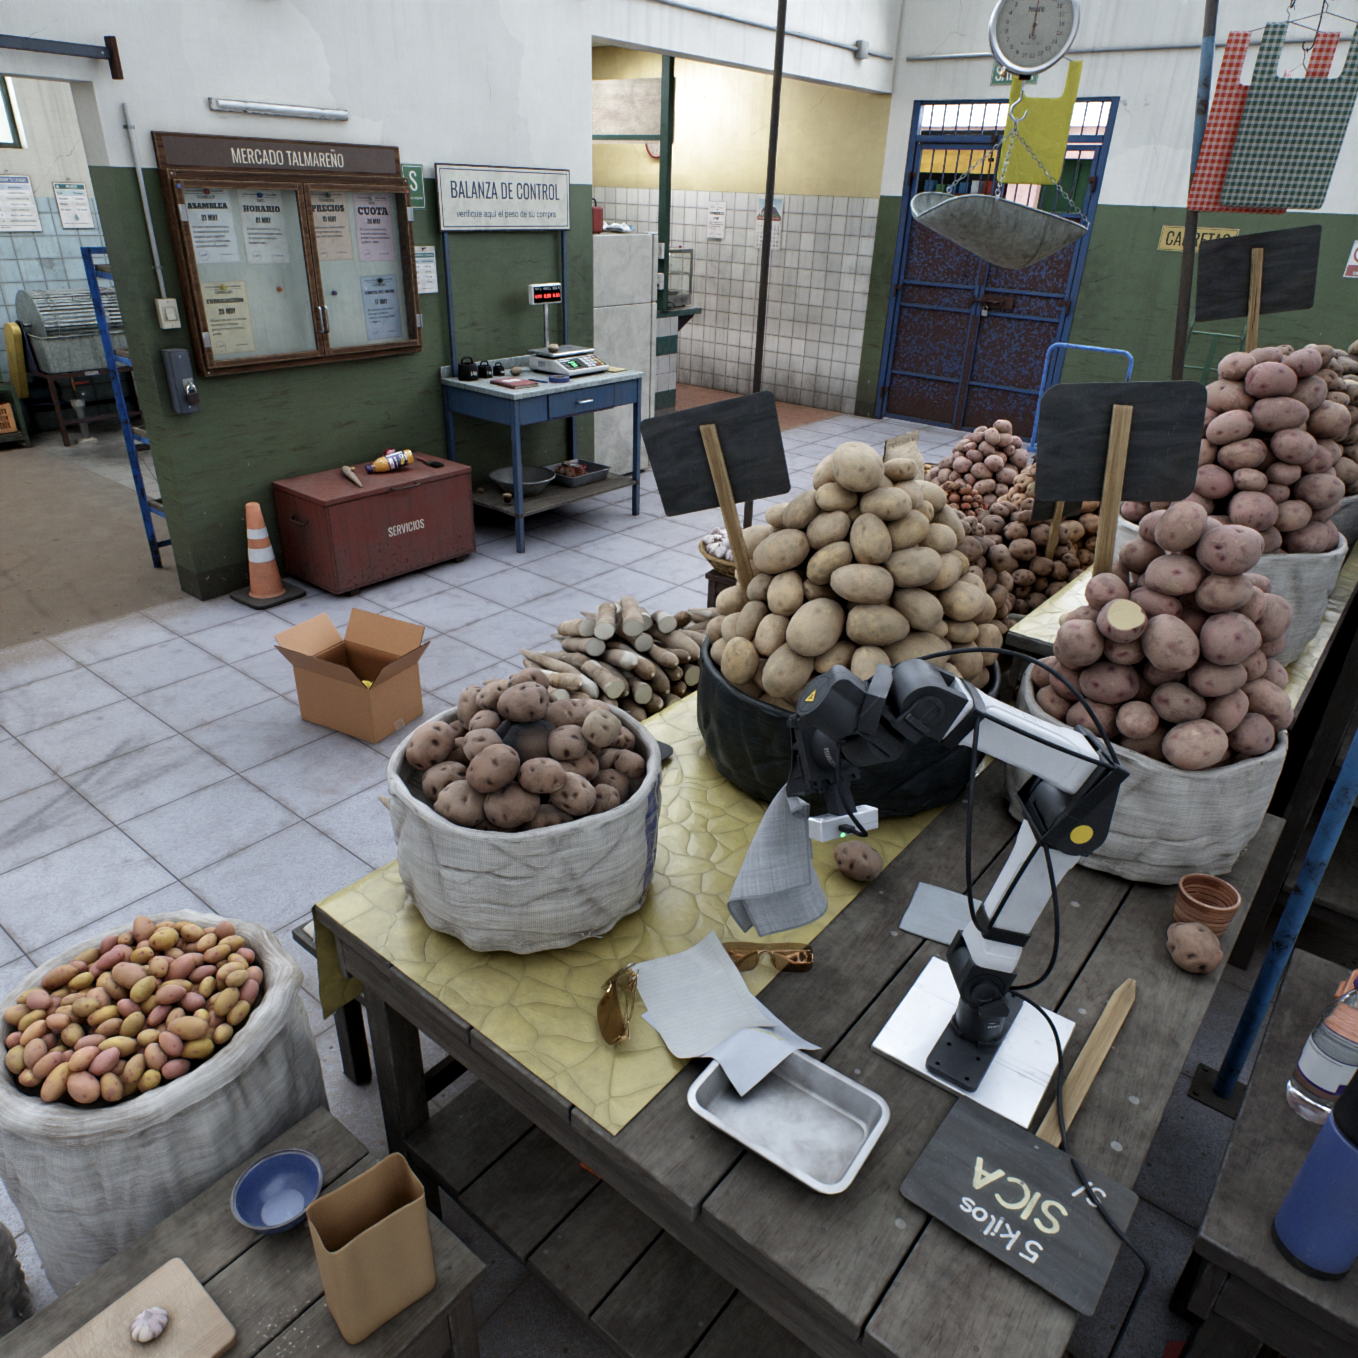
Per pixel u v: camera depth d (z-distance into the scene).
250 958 1.635
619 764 1.460
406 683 3.534
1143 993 1.405
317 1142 1.475
